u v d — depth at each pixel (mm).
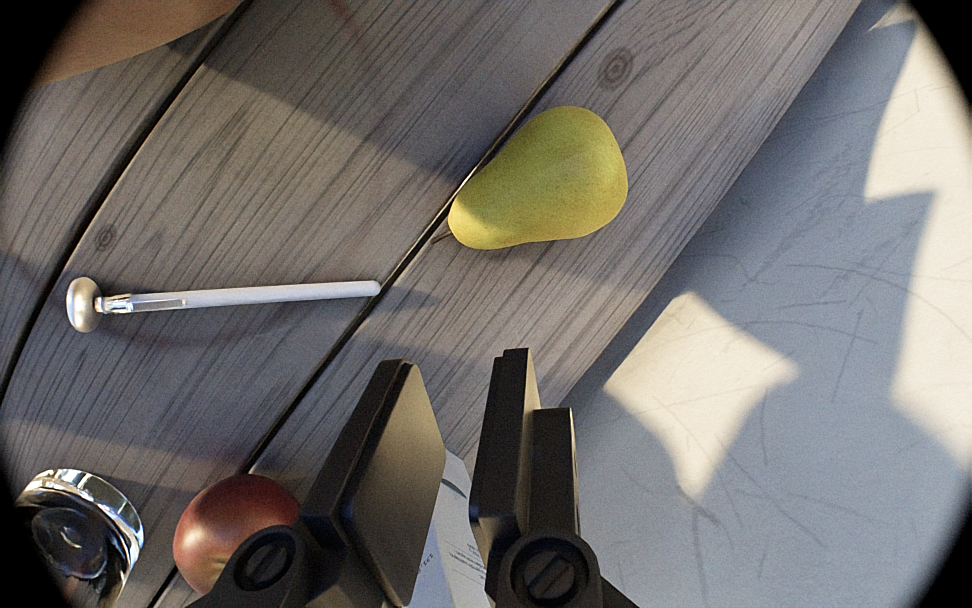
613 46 256
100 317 206
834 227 241
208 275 227
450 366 277
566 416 81
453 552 183
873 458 161
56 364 214
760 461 199
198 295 215
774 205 291
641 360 305
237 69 208
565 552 55
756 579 169
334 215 238
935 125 215
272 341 244
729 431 221
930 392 156
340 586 61
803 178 283
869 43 300
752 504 190
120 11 77
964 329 156
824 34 294
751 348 241
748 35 278
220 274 229
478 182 224
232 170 219
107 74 191
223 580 56
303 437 262
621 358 322
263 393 249
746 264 281
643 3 255
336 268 244
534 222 219
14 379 208
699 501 211
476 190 223
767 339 236
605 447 282
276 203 228
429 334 268
